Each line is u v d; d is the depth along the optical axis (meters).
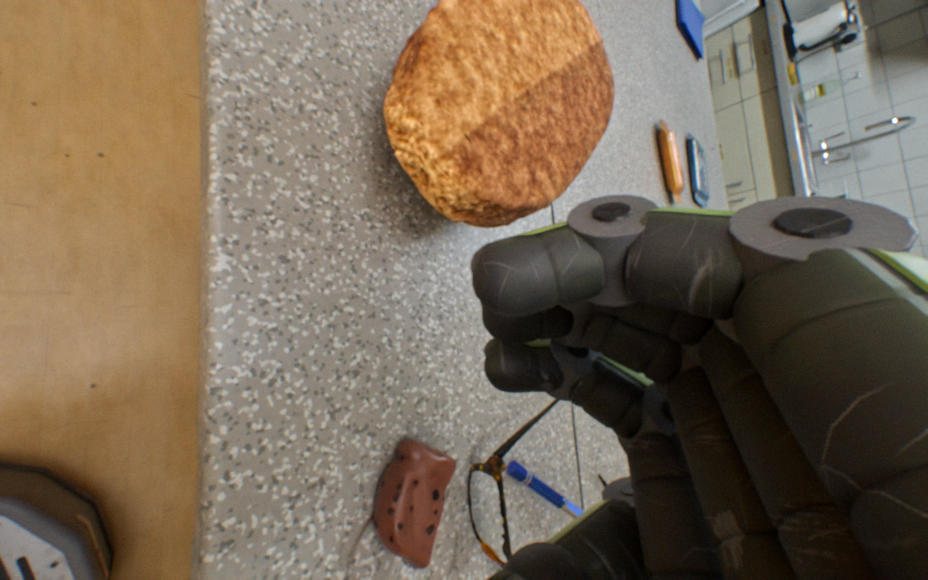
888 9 2.003
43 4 0.792
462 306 0.243
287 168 0.180
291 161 0.182
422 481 0.184
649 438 0.079
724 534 0.053
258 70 0.178
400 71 0.165
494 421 0.248
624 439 0.089
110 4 0.863
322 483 0.172
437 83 0.150
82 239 0.777
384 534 0.173
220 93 0.166
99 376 0.766
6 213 0.719
